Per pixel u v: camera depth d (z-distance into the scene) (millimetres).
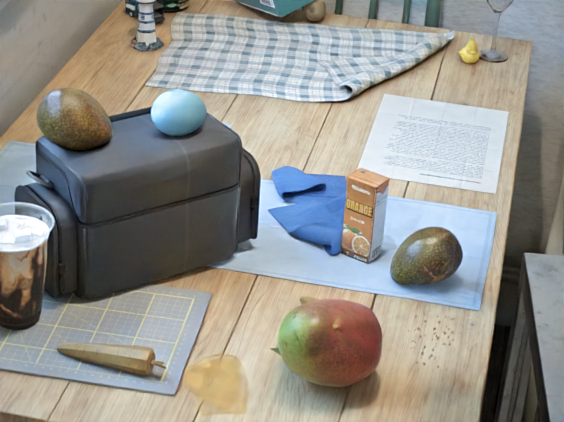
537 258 2180
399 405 1586
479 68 2449
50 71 2391
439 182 2063
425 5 2759
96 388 1581
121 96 2264
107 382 1587
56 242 1668
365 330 1561
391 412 1574
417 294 1791
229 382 1606
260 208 1965
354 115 2250
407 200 2008
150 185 1691
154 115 1717
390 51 2490
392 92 2337
